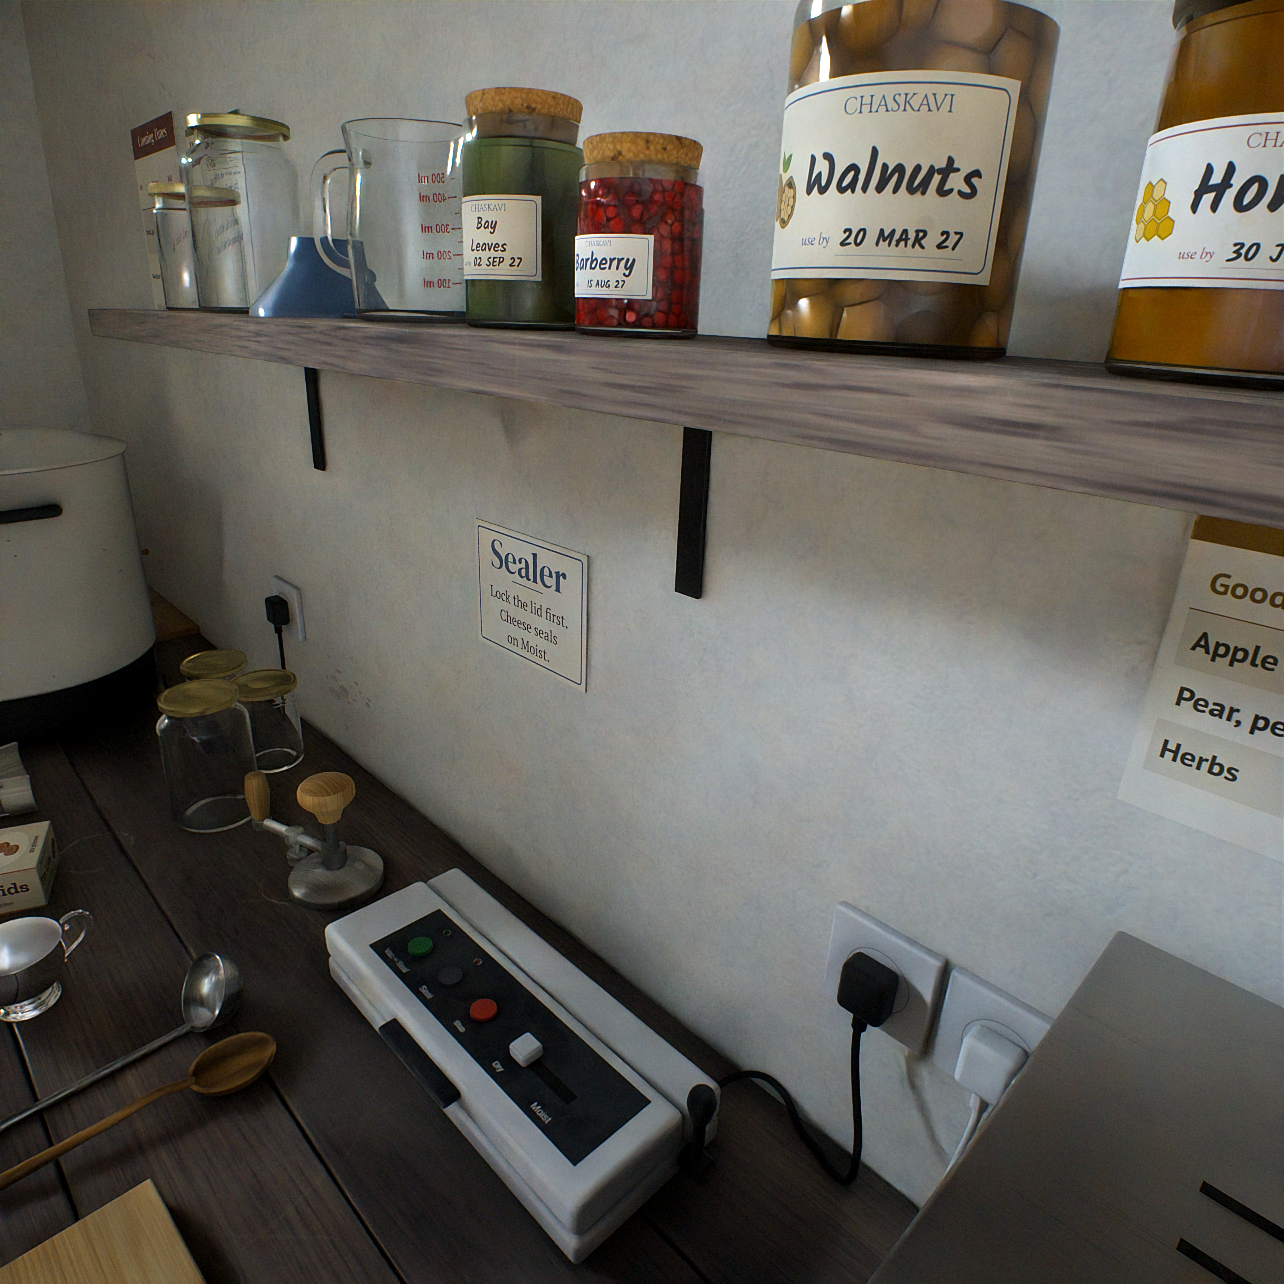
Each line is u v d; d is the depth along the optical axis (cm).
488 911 80.6
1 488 102.7
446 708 96.6
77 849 96.3
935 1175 59.9
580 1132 58.3
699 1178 59.1
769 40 48.4
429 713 100.0
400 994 69.7
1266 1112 31.0
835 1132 66.5
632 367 32.6
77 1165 60.7
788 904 64.3
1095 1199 27.7
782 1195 61.4
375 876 92.4
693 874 71.6
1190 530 39.1
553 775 83.7
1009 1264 25.7
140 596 125.4
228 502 134.0
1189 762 41.1
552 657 78.3
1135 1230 26.7
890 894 57.0
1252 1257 25.9
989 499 45.7
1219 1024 35.2
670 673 67.7
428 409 84.4
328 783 88.1
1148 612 41.2
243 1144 63.2
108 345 164.9
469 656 90.0
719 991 72.9
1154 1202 27.6
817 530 54.3
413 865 96.7
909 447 25.2
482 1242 57.3
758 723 62.1
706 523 61.1
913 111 29.2
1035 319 41.8
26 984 70.7
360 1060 71.2
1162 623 40.9
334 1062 70.8
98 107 137.6
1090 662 43.9
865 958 57.4
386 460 93.1
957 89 28.8
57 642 112.3
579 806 81.7
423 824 104.4
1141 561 40.9
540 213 46.1
